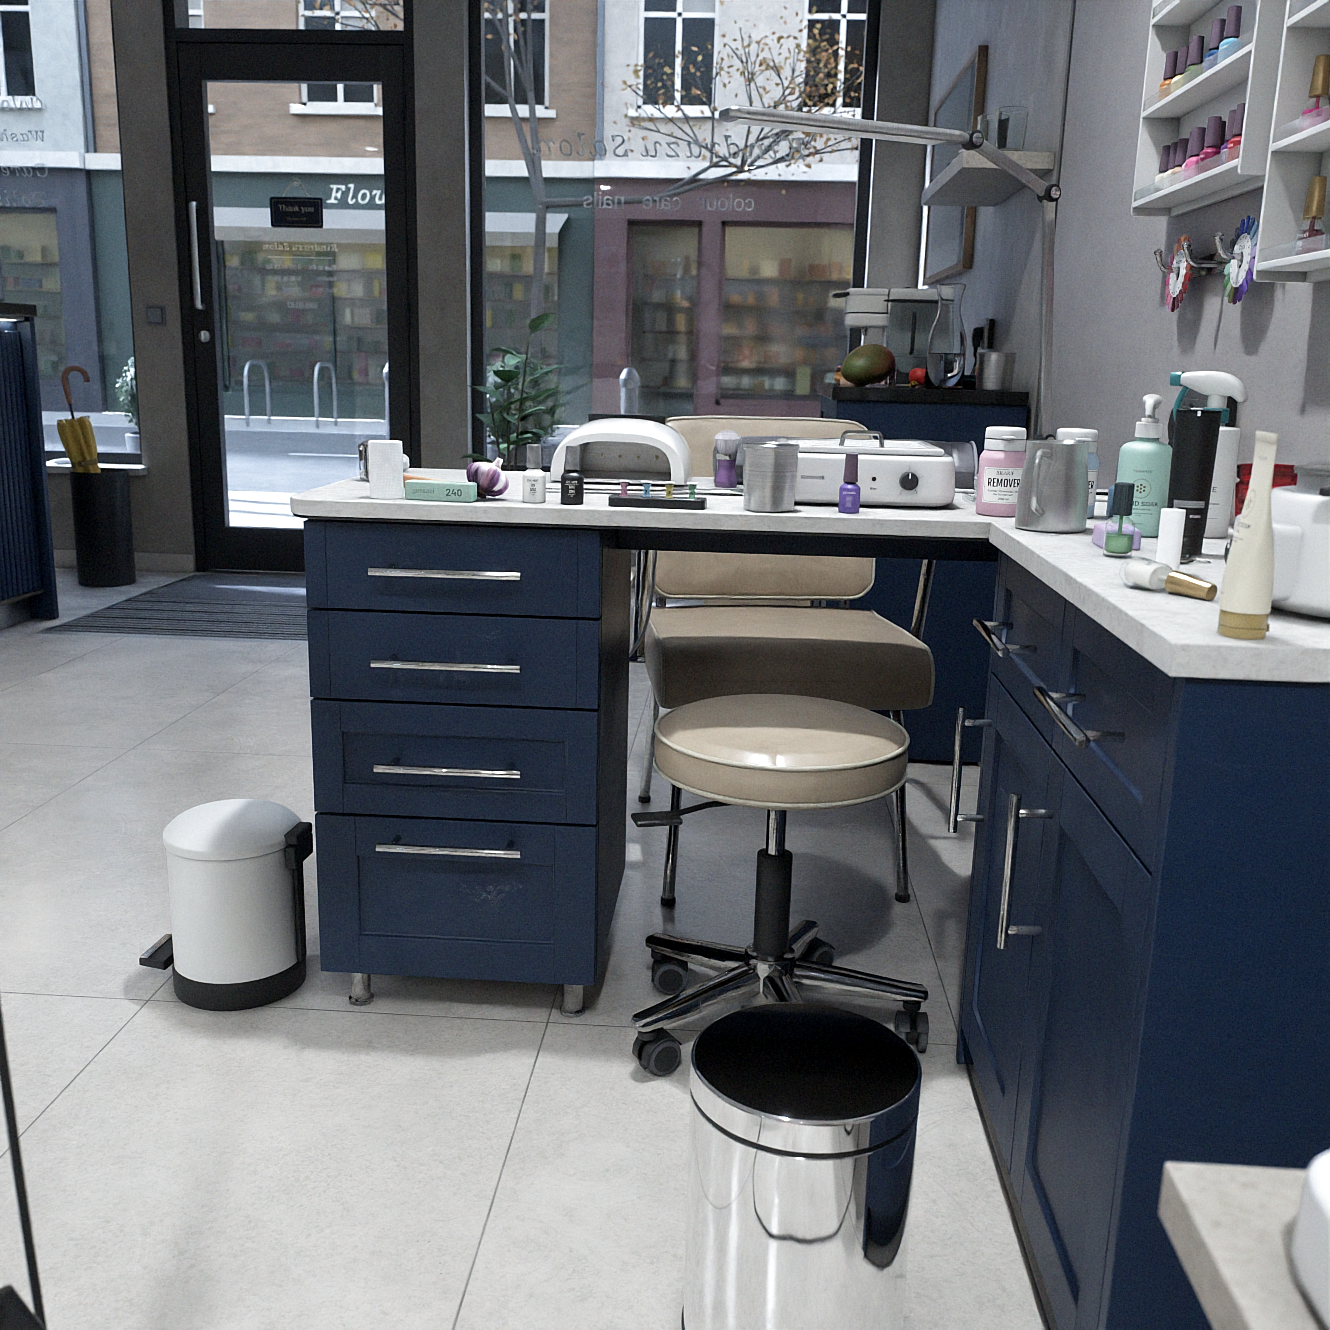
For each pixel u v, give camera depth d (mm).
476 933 1838
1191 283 1918
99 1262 1367
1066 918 1261
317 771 1790
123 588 5189
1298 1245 501
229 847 1839
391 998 1944
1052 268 2019
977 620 1534
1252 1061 1000
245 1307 1309
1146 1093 1012
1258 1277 510
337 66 5116
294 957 1949
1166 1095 1012
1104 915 1133
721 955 1877
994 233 3513
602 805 1844
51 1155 1546
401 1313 1306
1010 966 1501
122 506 5192
